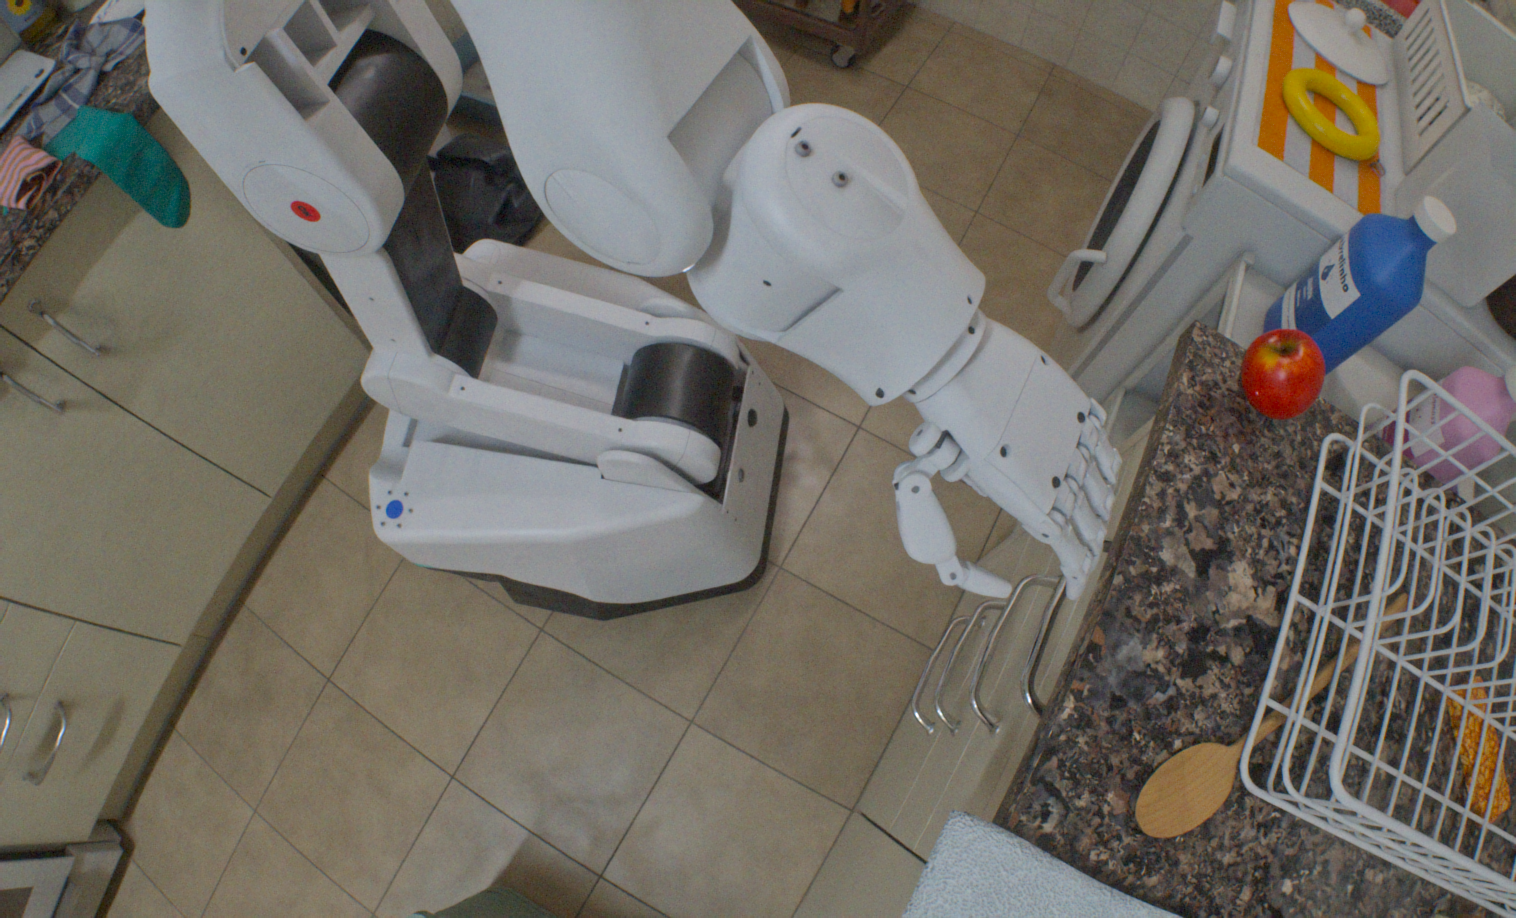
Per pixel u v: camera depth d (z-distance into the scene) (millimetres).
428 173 691
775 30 1893
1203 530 468
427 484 1012
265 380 1089
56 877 870
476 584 1341
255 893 1105
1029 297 1591
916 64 1857
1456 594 452
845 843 1004
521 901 1096
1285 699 426
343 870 1139
